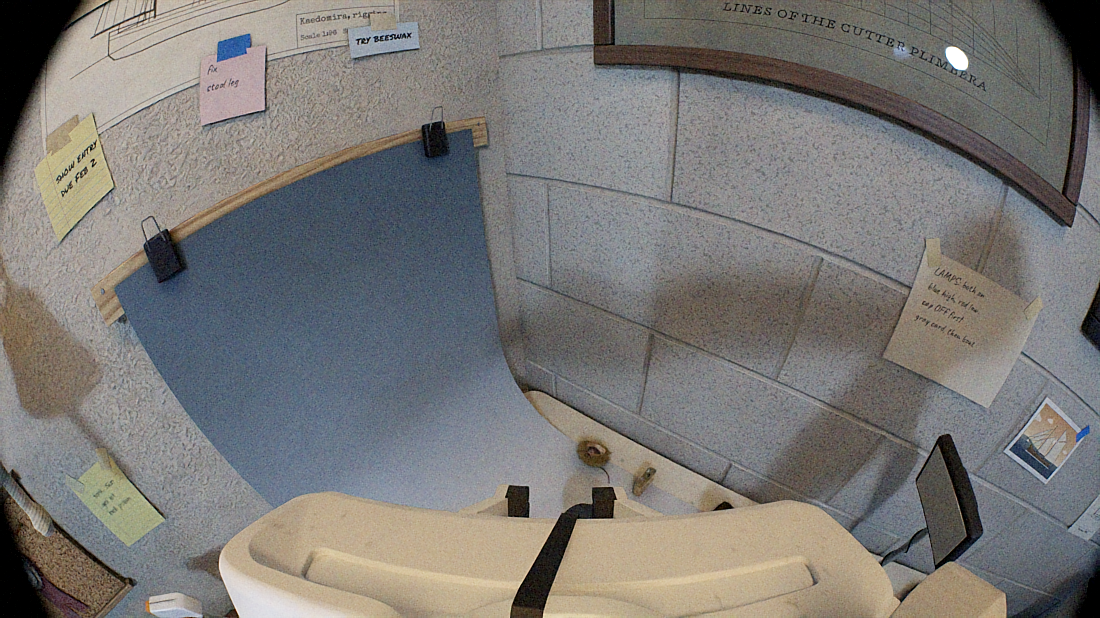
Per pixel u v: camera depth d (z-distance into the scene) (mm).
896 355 318
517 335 783
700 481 626
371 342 460
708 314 484
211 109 191
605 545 98
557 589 79
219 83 183
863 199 277
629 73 367
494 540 99
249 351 312
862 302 329
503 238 640
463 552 91
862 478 418
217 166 228
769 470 542
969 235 199
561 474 655
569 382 774
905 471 357
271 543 68
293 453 394
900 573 376
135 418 201
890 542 412
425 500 566
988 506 243
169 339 221
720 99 324
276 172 291
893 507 390
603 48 349
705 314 488
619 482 637
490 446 667
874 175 256
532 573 68
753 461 557
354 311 422
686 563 86
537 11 376
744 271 418
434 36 360
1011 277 169
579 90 419
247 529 68
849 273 327
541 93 454
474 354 646
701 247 441
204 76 164
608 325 618
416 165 416
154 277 191
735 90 307
